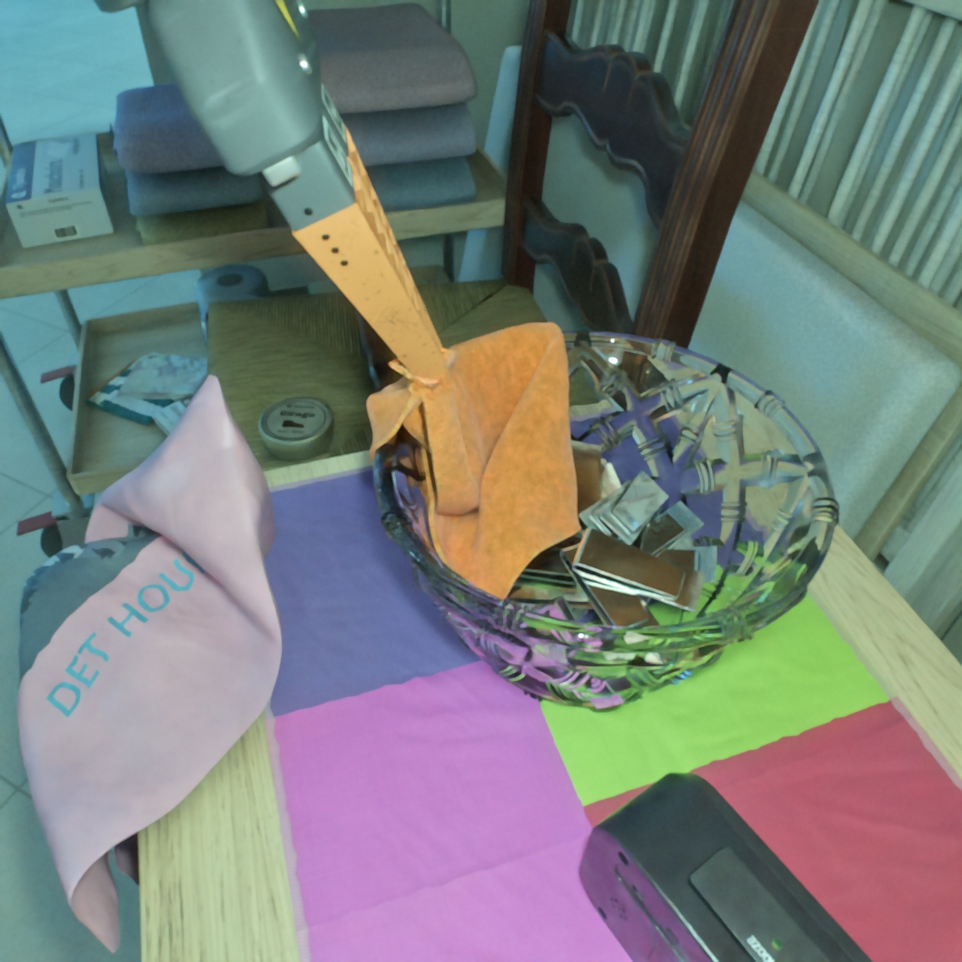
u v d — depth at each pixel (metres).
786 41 0.467
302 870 0.337
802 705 0.400
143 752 0.370
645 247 1.035
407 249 1.743
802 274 0.787
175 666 0.396
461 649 0.423
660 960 0.283
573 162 1.201
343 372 0.854
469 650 0.423
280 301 0.957
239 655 0.406
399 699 0.400
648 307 0.617
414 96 0.945
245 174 0.209
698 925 0.252
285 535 0.483
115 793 0.354
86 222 0.988
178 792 0.354
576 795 0.364
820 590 0.458
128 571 0.425
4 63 3.359
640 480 0.435
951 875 0.336
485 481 0.383
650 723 0.392
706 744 0.384
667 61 1.321
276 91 0.195
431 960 0.311
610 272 0.753
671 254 0.580
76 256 0.903
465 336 0.906
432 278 1.585
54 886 0.876
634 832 0.275
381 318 0.287
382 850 0.344
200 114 0.196
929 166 0.865
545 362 0.409
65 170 1.011
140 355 1.374
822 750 0.381
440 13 1.235
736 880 0.261
